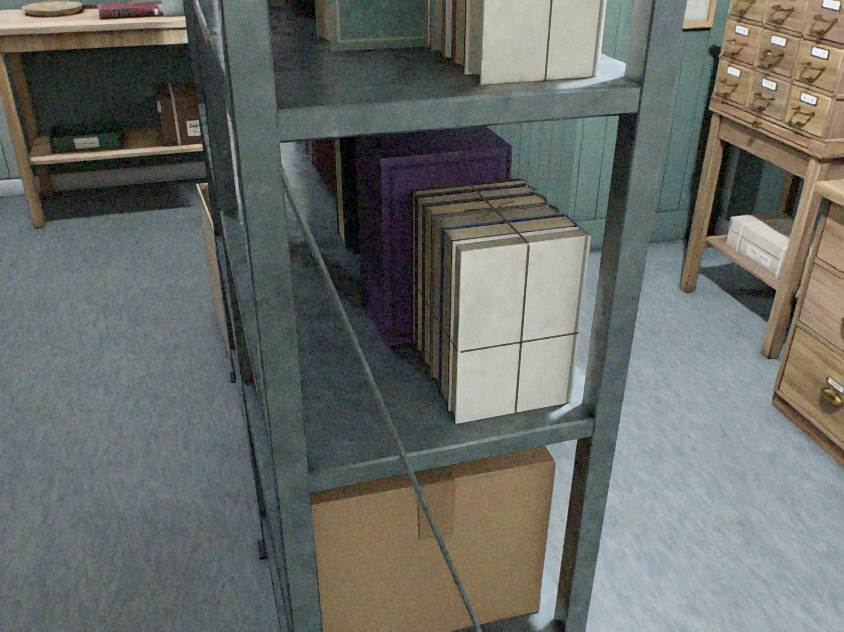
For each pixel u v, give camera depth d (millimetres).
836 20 2150
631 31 720
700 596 1781
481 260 801
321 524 943
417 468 862
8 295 2980
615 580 1820
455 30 760
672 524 1976
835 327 2107
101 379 2504
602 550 1899
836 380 2131
